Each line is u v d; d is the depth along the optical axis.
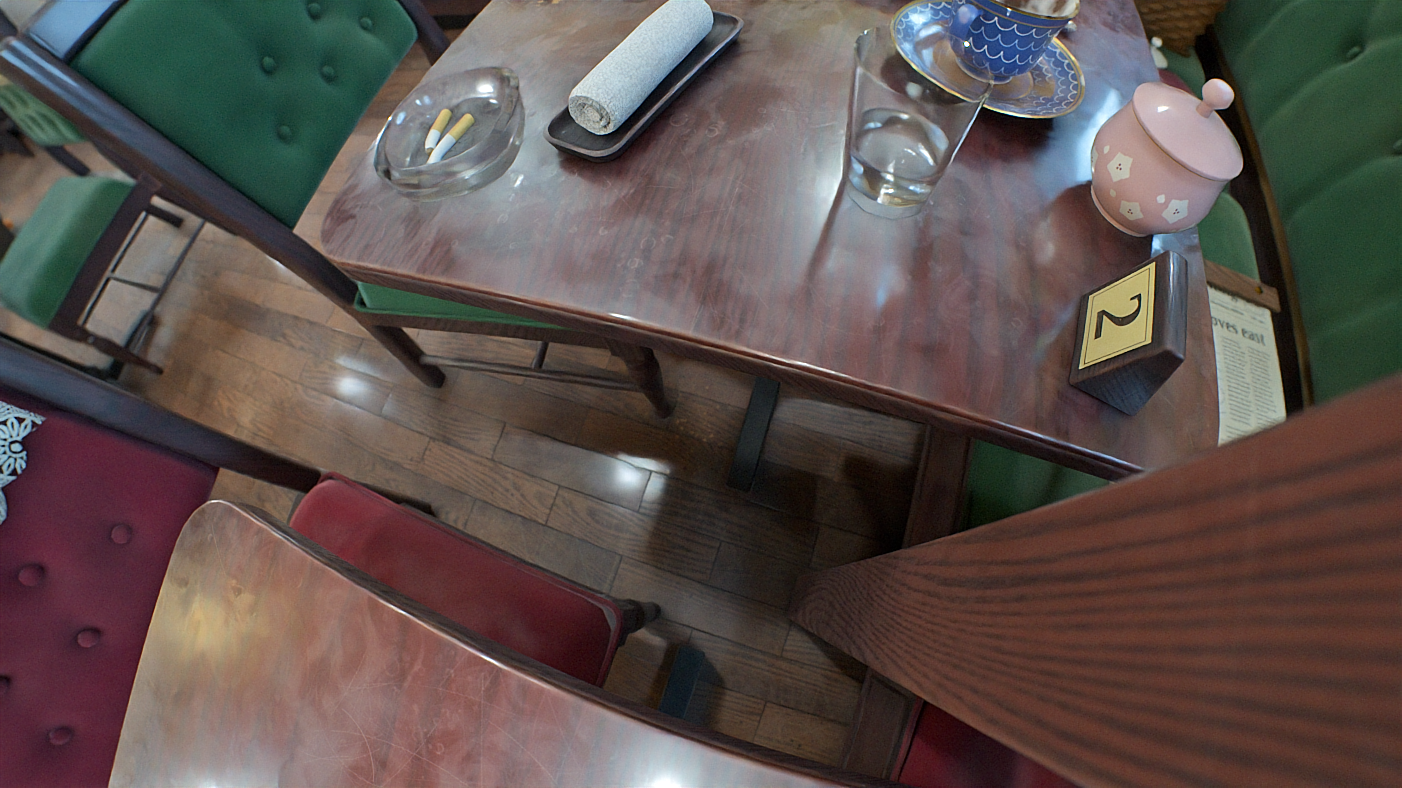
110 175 0.880
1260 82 0.495
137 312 1.155
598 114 0.271
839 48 0.310
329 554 0.247
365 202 0.297
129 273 1.221
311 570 0.226
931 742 0.401
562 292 0.260
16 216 1.545
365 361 1.003
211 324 1.093
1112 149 0.220
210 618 0.220
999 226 0.257
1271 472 0.057
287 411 0.985
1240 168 0.184
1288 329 0.518
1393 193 0.308
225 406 1.008
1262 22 0.486
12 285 0.715
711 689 0.780
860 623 0.313
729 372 0.934
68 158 0.848
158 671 0.212
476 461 0.917
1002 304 0.243
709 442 0.899
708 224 0.267
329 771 0.195
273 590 0.224
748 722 0.761
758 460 0.841
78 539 0.288
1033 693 0.108
